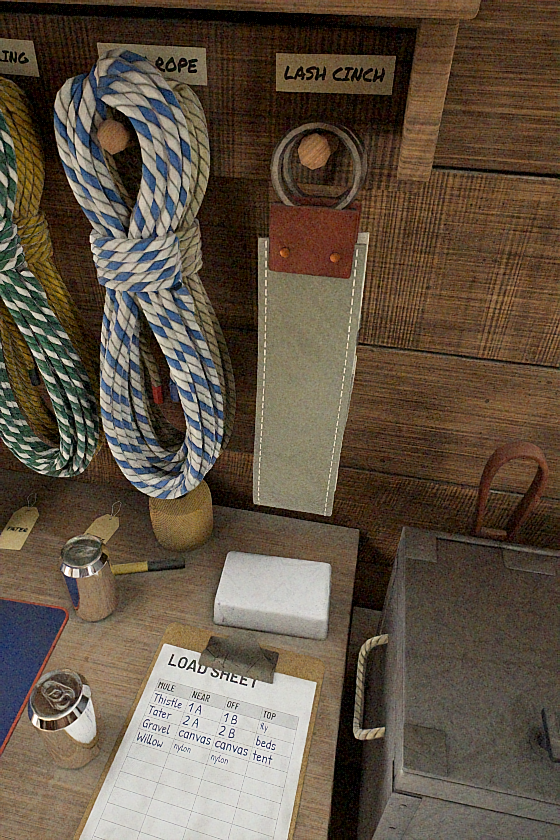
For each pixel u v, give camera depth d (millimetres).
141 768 658
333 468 618
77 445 695
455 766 511
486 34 514
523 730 536
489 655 595
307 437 602
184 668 752
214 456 689
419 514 906
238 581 803
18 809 627
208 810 626
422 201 612
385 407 790
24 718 702
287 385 572
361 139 476
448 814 556
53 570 873
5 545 907
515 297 657
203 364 601
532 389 726
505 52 519
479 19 508
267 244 494
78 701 601
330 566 827
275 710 712
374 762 715
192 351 569
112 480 1008
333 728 701
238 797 637
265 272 508
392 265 663
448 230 625
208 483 961
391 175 514
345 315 517
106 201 479
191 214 541
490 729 536
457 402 761
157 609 824
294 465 627
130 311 551
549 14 496
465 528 905
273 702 720
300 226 476
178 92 479
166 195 469
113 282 514
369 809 702
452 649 599
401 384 762
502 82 533
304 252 488
